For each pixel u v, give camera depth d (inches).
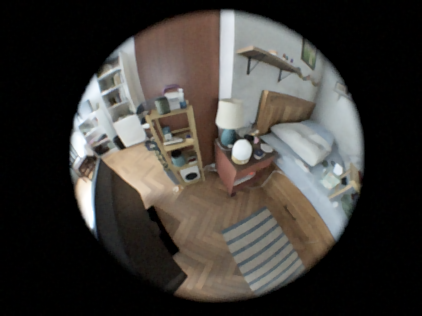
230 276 16.27
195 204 35.57
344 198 11.68
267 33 11.02
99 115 36.74
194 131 23.90
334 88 20.82
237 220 30.99
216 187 41.50
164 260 13.24
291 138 26.67
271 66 19.22
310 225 17.39
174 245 23.00
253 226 28.81
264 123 32.98
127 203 18.18
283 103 29.12
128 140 59.26
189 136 28.67
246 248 23.25
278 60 13.38
